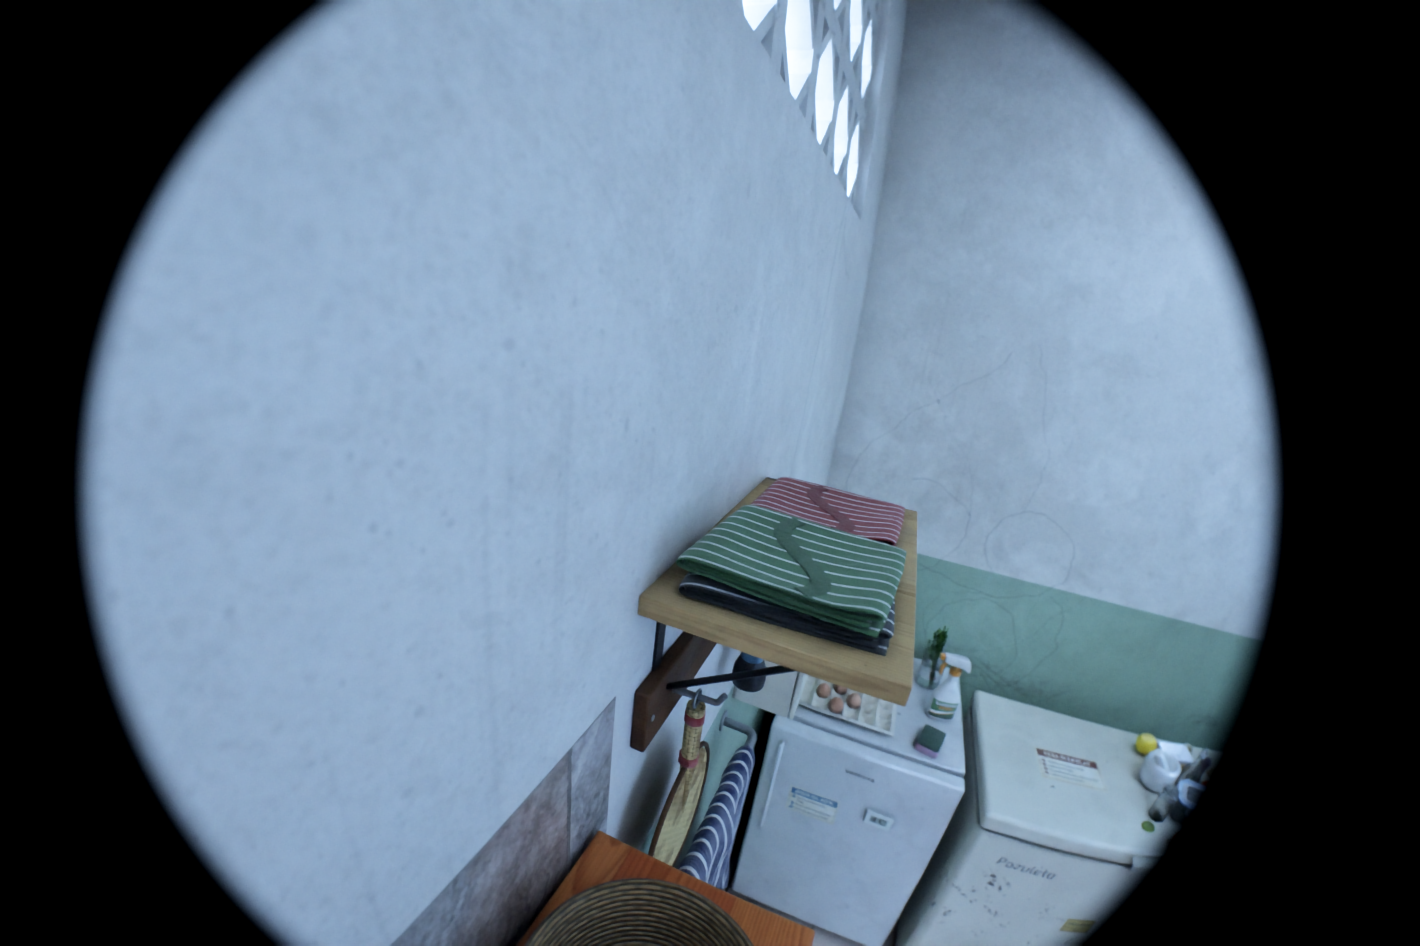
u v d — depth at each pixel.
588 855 0.493
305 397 0.174
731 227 0.500
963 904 1.310
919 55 1.414
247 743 0.175
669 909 0.409
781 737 1.494
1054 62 1.262
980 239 1.496
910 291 1.618
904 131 1.497
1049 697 1.747
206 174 0.124
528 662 0.347
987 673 1.822
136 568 0.131
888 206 1.577
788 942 0.428
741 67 0.434
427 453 0.231
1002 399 1.588
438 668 0.267
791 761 1.502
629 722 0.554
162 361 0.129
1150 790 1.259
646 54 0.304
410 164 0.187
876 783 1.404
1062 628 1.675
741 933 0.377
